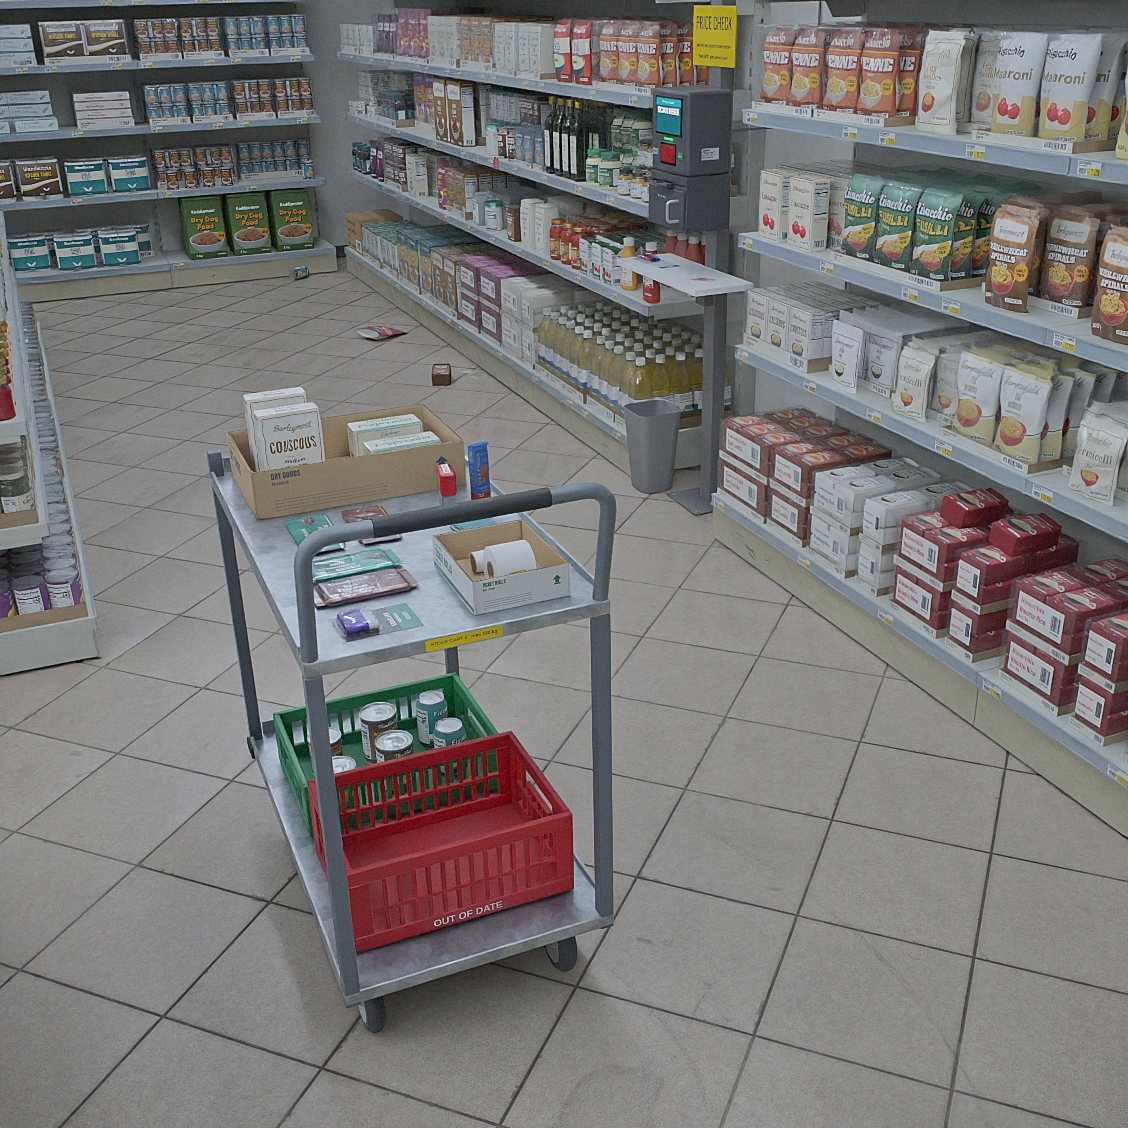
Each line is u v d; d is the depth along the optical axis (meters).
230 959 2.396
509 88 5.859
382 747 2.493
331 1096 2.093
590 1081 2.109
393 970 2.089
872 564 3.362
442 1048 2.182
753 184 4.402
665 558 4.022
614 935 2.432
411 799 2.397
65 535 3.674
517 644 3.519
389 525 1.709
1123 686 2.648
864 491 3.402
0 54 7.137
